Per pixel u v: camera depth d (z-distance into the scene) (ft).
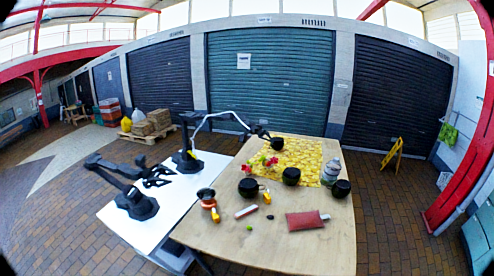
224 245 1.713
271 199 2.485
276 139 3.836
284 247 1.675
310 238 1.765
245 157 3.631
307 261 1.449
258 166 3.316
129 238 1.891
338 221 1.967
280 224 2.025
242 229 1.960
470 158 2.028
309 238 1.767
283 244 1.718
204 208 2.186
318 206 2.286
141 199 2.463
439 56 4.175
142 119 10.772
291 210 2.255
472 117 3.299
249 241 1.780
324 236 1.765
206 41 8.309
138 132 9.419
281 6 23.474
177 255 2.801
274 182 2.866
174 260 2.761
